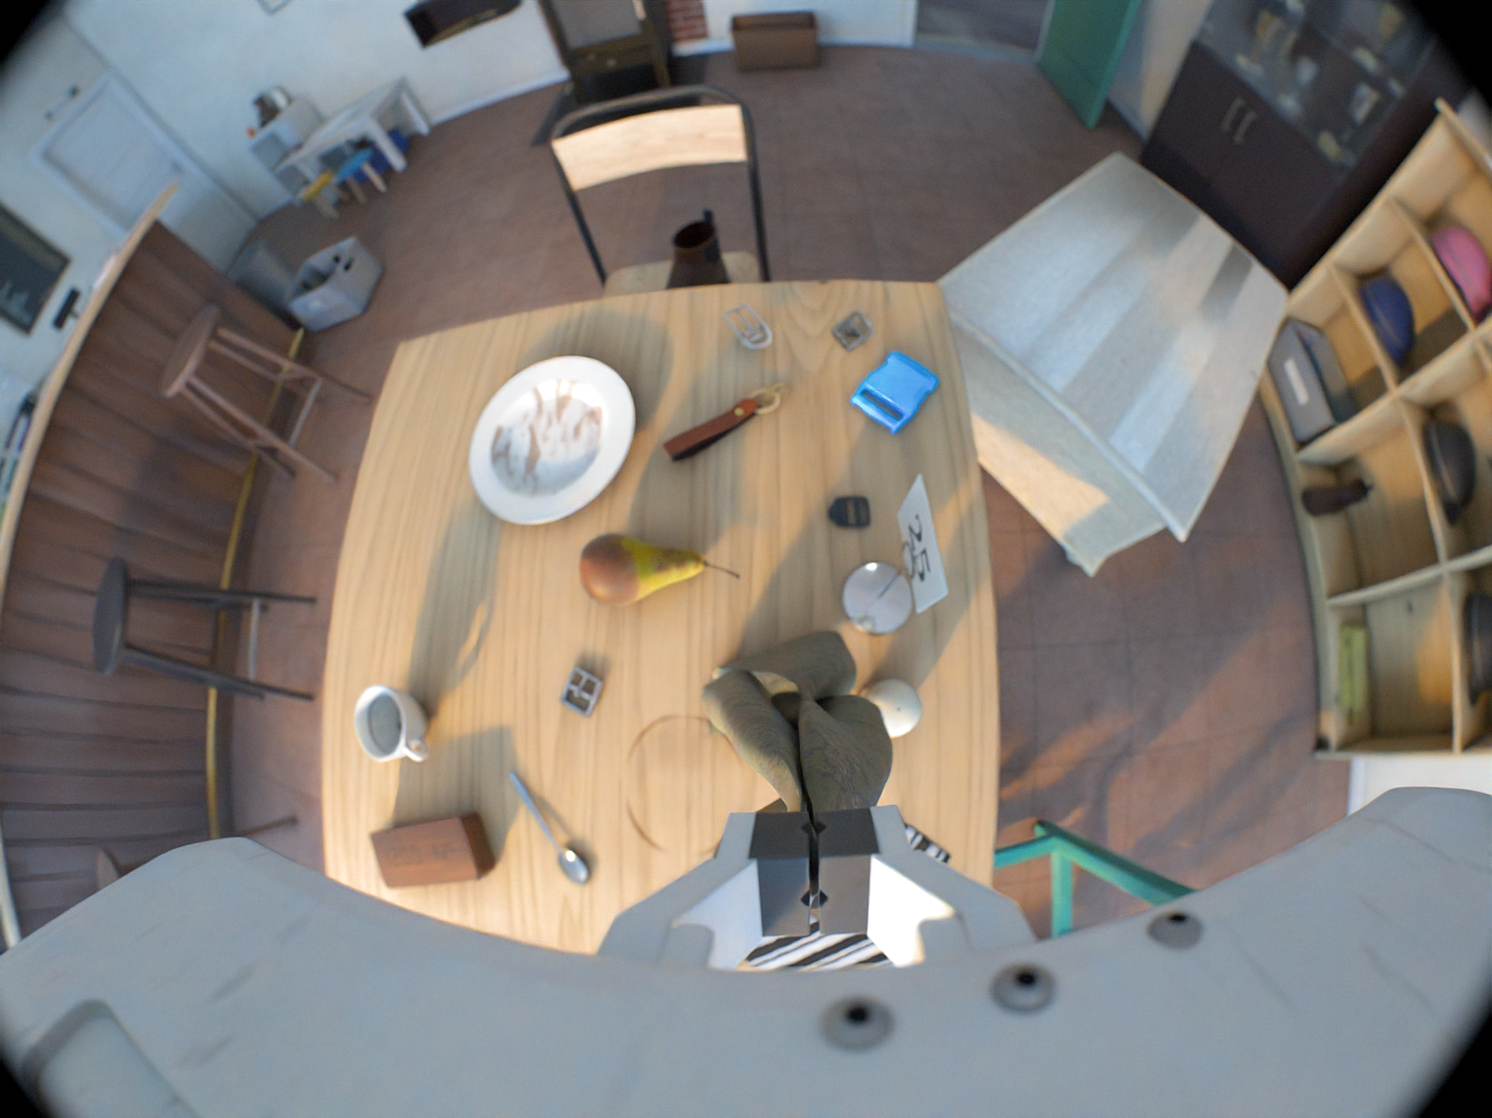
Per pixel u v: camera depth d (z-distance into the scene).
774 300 0.570
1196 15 0.749
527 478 0.545
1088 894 0.935
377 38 1.541
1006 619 1.150
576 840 0.446
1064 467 0.933
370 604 0.542
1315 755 0.852
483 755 0.479
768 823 0.081
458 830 0.428
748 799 0.439
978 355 0.922
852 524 0.484
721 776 0.447
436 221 1.892
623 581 0.442
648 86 1.994
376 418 0.618
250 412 1.484
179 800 1.038
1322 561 0.922
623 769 0.459
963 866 0.395
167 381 0.882
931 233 1.477
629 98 0.630
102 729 0.775
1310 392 0.906
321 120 1.950
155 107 1.079
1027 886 0.973
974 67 1.814
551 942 0.420
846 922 0.070
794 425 0.524
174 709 1.110
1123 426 0.763
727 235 1.569
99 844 0.637
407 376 0.628
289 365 1.247
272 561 1.517
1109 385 0.785
